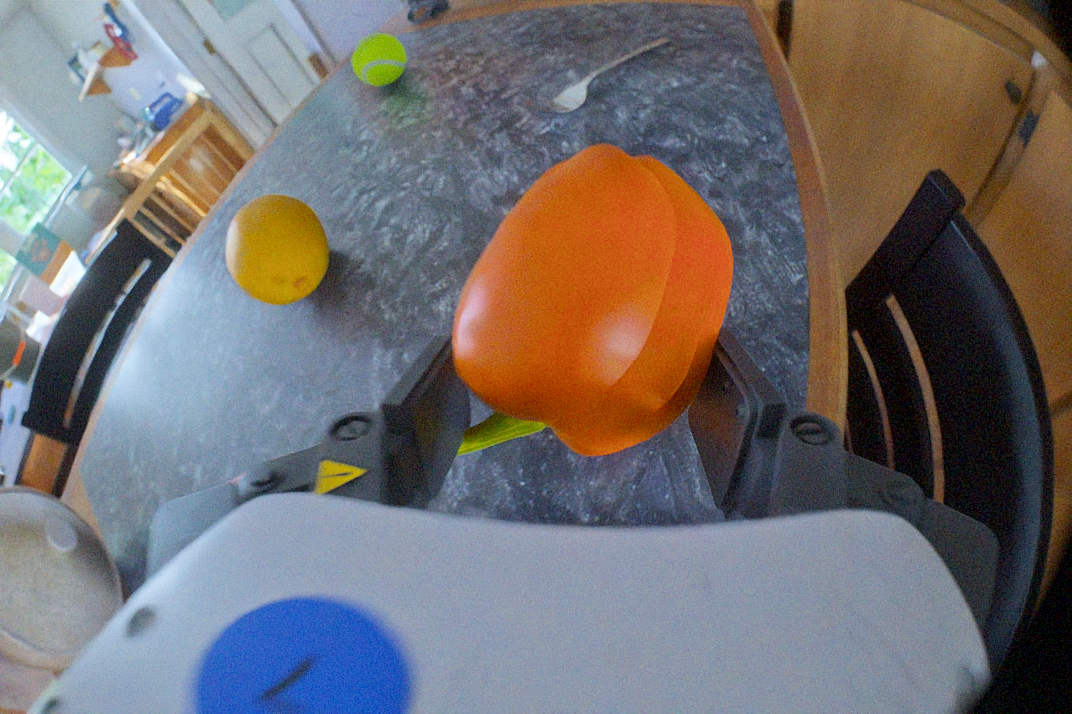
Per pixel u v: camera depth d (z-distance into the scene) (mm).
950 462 72
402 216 281
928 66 170
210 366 281
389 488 75
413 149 325
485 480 164
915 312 116
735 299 159
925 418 103
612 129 249
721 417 70
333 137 404
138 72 1562
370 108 409
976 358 66
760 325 148
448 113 338
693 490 127
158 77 1545
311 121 462
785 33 301
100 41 1273
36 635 88
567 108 280
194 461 235
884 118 276
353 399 214
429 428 86
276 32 1701
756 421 56
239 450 225
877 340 152
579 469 151
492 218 246
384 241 274
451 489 167
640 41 301
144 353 343
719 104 225
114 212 2005
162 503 226
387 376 213
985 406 55
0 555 101
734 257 169
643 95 258
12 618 80
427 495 85
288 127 487
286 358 251
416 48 472
